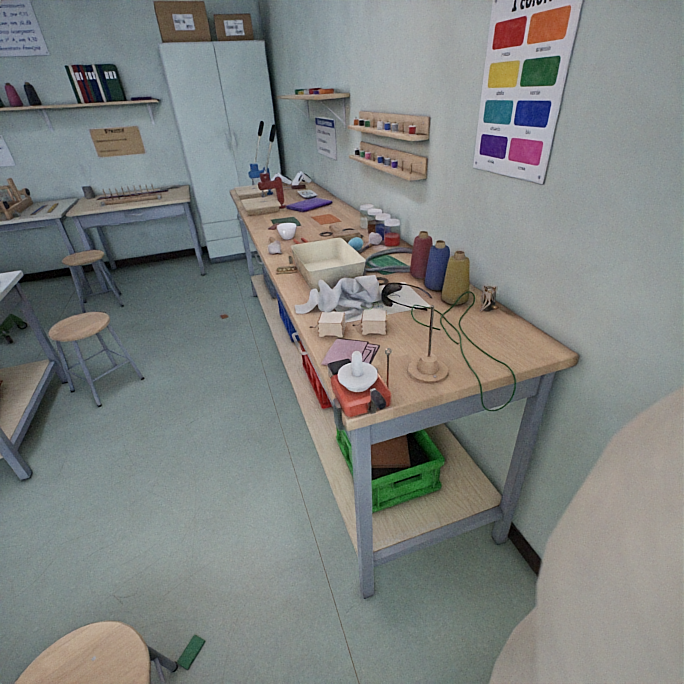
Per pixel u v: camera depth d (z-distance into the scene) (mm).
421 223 1692
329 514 1687
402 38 1520
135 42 3473
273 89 3812
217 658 1280
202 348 2844
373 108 1882
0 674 1278
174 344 2910
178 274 4049
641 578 176
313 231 2066
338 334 1181
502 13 1043
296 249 1643
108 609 1421
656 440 227
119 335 3065
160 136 3862
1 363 2820
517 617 1332
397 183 1819
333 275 1432
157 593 1456
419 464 1467
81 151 3724
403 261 1656
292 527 1646
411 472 1404
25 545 1645
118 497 1815
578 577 223
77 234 4046
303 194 2756
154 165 3965
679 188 750
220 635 1333
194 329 3080
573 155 941
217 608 1403
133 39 3460
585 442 1099
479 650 1261
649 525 184
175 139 3914
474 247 1380
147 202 3542
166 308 3413
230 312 3286
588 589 209
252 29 3366
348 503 1502
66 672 900
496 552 1515
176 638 1333
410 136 1479
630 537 193
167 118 3810
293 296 1433
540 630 277
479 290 1395
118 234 4165
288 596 1423
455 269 1248
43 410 2361
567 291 1044
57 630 1375
